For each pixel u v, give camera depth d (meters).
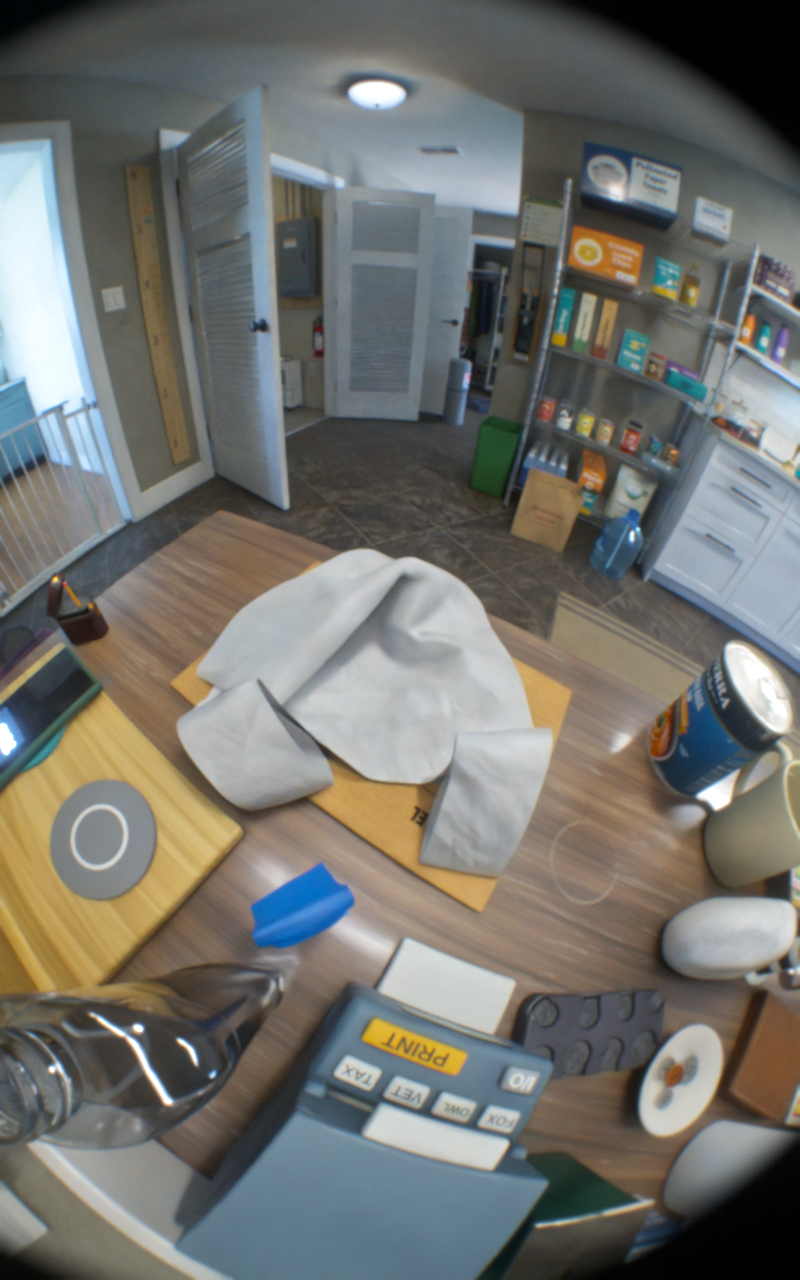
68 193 0.654
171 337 1.540
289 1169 0.054
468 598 0.361
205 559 0.435
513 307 1.515
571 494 1.523
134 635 0.356
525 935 0.183
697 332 0.967
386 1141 0.064
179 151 0.793
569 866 0.209
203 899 0.206
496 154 1.117
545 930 0.183
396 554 1.698
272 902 0.120
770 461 0.813
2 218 1.065
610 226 0.865
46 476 2.685
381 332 2.510
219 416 1.928
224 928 0.194
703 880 0.177
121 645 0.348
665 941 0.147
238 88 0.584
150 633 0.358
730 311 0.758
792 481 0.769
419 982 0.164
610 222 0.847
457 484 2.211
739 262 0.490
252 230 0.960
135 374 1.505
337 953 0.186
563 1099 0.101
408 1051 0.106
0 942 0.143
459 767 0.208
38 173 0.757
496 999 0.151
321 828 0.240
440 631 0.329
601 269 0.922
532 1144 0.082
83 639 0.346
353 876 0.218
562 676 0.317
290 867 0.222
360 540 1.771
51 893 0.182
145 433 1.745
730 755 0.177
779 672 1.179
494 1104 0.083
